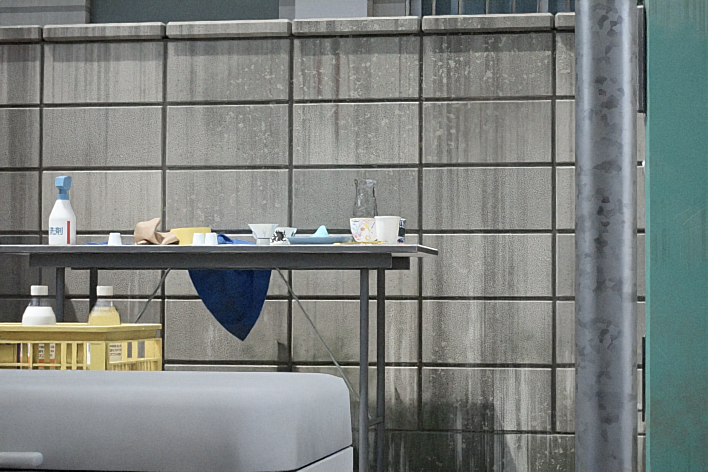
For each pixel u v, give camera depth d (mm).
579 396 1354
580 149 1360
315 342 5365
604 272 1344
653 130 3294
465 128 5313
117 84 5505
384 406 5167
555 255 5259
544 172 5268
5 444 1066
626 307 1346
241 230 5423
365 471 4859
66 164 5523
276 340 5386
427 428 5296
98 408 1058
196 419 1047
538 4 7207
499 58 5305
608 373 1341
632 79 1358
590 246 1349
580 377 1353
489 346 5275
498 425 5260
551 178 5264
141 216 5474
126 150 5491
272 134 5414
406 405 5310
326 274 5368
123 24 5501
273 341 5388
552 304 5251
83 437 1058
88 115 5517
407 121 5344
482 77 5311
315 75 5398
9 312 5535
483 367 5279
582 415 1350
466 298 5299
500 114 5297
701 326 3265
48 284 5518
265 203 5410
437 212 5318
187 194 5453
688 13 3292
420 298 5323
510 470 5250
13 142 5554
